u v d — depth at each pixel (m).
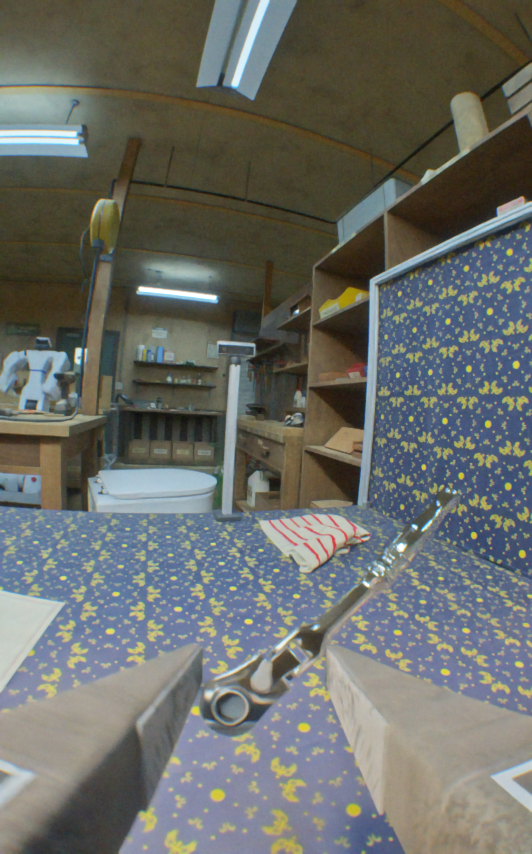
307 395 1.629
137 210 2.840
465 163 0.718
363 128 1.718
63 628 0.299
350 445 1.392
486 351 0.587
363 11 0.895
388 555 0.140
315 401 1.640
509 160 0.653
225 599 0.420
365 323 1.480
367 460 0.931
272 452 1.833
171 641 0.317
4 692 0.187
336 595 0.445
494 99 1.228
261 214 2.944
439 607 0.399
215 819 0.125
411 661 0.294
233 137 1.898
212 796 0.143
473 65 1.052
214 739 0.195
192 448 5.041
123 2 0.819
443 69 1.136
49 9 0.746
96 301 1.852
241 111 1.643
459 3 0.725
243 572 0.505
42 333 4.699
